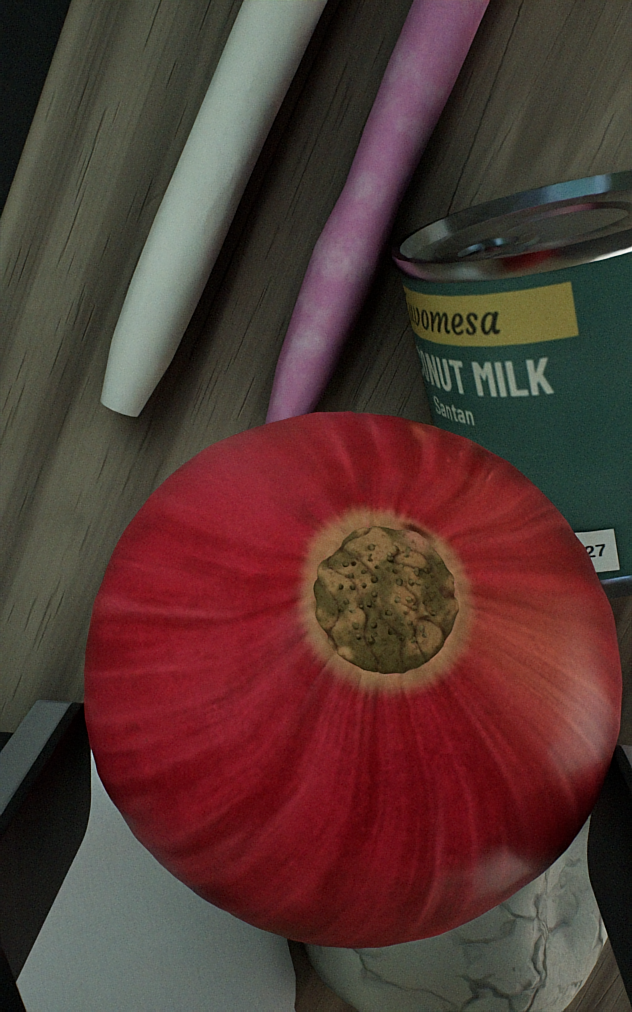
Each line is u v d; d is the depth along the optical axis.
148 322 0.231
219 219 0.227
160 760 0.119
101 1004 0.266
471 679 0.113
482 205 0.256
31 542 0.258
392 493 0.120
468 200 0.257
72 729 0.137
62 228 0.235
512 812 0.116
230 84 0.219
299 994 0.334
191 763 0.116
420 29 0.226
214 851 0.118
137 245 0.240
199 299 0.240
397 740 0.111
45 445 0.251
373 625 0.110
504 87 0.249
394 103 0.230
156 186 0.237
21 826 0.118
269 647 0.112
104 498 0.259
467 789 0.114
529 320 0.200
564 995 0.284
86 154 0.231
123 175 0.234
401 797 0.112
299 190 0.245
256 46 0.216
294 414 0.249
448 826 0.114
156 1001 0.273
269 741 0.112
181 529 0.127
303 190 0.246
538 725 0.116
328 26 0.234
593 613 0.127
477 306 0.205
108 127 0.230
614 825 0.132
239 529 0.122
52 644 0.269
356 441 0.130
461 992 0.274
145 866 0.265
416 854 0.114
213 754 0.114
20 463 0.251
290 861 0.114
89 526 0.261
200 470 0.134
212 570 0.120
